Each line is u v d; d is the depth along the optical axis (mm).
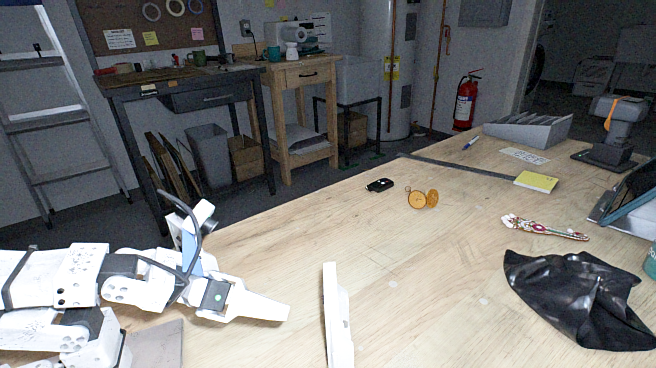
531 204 700
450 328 442
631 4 3905
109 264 295
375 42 2705
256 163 2349
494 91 2587
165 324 455
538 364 394
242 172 2305
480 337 429
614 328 428
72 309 309
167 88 1717
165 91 1716
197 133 2272
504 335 430
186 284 313
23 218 2037
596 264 452
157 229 2069
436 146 1007
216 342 440
